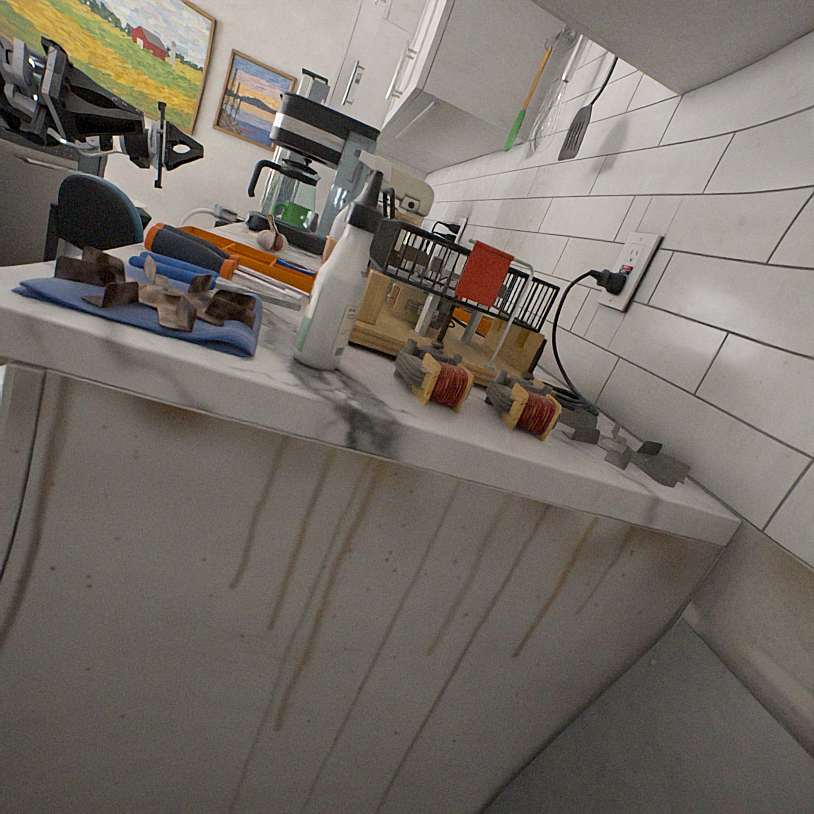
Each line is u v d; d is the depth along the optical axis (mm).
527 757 522
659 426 581
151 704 398
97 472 318
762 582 418
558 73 1216
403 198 1625
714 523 442
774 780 376
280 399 323
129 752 410
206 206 4146
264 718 428
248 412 323
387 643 420
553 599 437
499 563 410
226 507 344
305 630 398
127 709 395
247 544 358
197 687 401
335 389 356
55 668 367
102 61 3673
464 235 1574
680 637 458
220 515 346
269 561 367
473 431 389
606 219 820
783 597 401
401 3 1786
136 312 334
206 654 389
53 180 2576
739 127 596
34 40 3617
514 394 447
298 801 476
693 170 648
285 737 441
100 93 570
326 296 361
